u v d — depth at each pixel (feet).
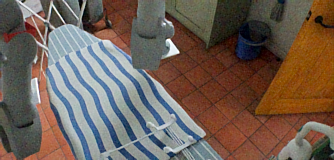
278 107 5.936
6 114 1.346
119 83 3.069
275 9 6.602
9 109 1.367
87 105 2.833
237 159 5.425
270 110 6.038
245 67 7.311
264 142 5.721
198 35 8.044
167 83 6.781
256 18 7.750
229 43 7.974
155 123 2.733
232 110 6.299
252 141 5.735
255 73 7.176
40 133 1.572
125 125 2.696
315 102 5.842
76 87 2.993
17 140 1.383
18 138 1.391
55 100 2.837
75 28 3.743
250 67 7.333
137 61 1.823
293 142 2.321
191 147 2.568
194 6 7.235
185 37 8.040
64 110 2.766
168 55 3.388
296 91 5.447
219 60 7.439
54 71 3.144
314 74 4.936
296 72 4.866
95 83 3.050
